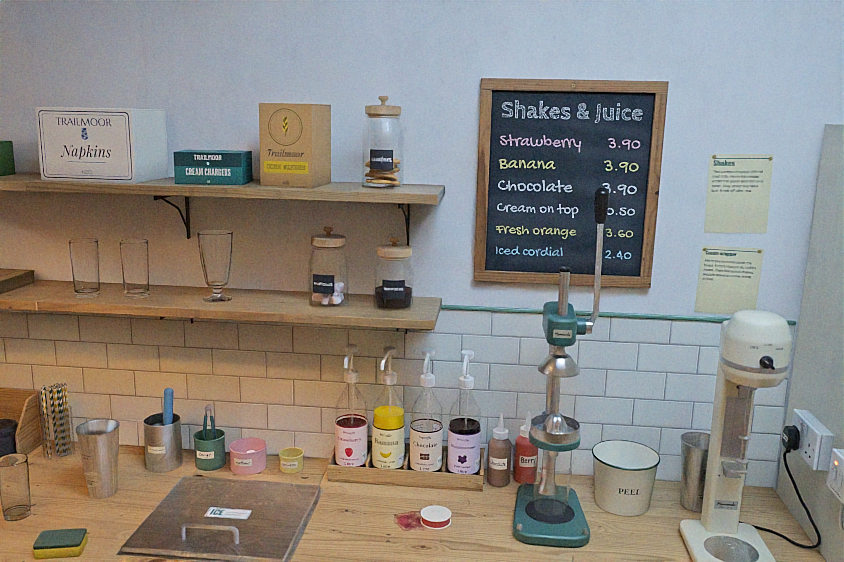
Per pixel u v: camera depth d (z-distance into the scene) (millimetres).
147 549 1612
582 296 1919
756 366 1476
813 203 1814
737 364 1496
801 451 1723
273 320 1779
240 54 1878
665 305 1902
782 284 1861
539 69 1813
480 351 1970
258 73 1884
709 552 1615
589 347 1938
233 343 2037
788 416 1892
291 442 2081
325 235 1827
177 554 1606
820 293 1737
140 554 1615
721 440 1645
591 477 2005
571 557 1641
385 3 1817
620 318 1914
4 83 1956
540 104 1820
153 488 1898
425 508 1790
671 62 1779
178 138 1940
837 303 1649
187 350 2055
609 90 1789
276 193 1713
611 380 1951
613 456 1929
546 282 1902
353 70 1858
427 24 1818
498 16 1797
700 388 1931
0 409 2118
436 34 1820
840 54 1738
